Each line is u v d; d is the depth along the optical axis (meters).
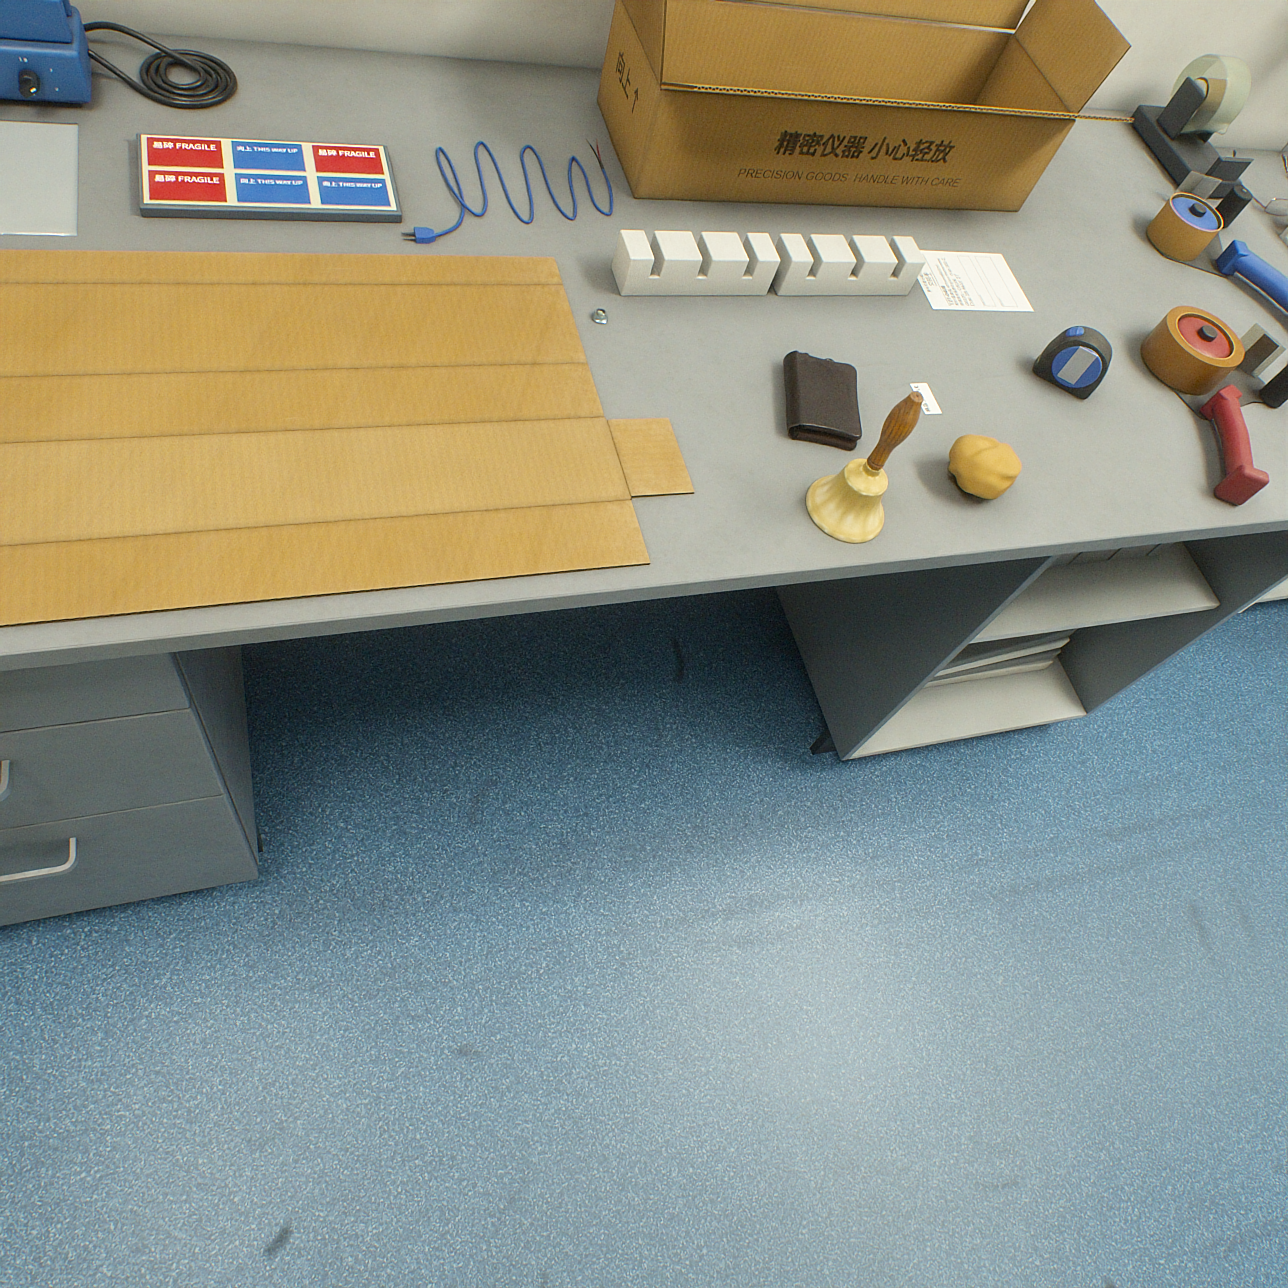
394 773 1.591
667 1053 1.470
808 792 1.751
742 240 1.130
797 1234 1.387
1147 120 1.470
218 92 1.037
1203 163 1.431
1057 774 1.900
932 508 0.980
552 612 1.817
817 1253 1.381
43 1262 1.181
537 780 1.642
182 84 1.028
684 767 1.719
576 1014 1.468
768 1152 1.433
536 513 0.856
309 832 1.511
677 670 1.817
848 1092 1.503
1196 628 1.603
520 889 1.543
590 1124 1.397
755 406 0.995
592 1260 1.314
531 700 1.715
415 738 1.629
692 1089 1.452
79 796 0.996
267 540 0.780
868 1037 1.553
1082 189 1.371
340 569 0.782
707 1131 1.428
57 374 0.814
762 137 1.093
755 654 1.877
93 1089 1.280
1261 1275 1.509
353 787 1.563
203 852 1.226
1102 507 1.041
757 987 1.552
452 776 1.611
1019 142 1.195
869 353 1.080
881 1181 1.449
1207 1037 1.691
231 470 0.806
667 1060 1.465
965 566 1.310
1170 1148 1.577
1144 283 1.284
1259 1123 1.634
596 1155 1.378
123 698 0.850
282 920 1.438
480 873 1.541
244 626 0.742
